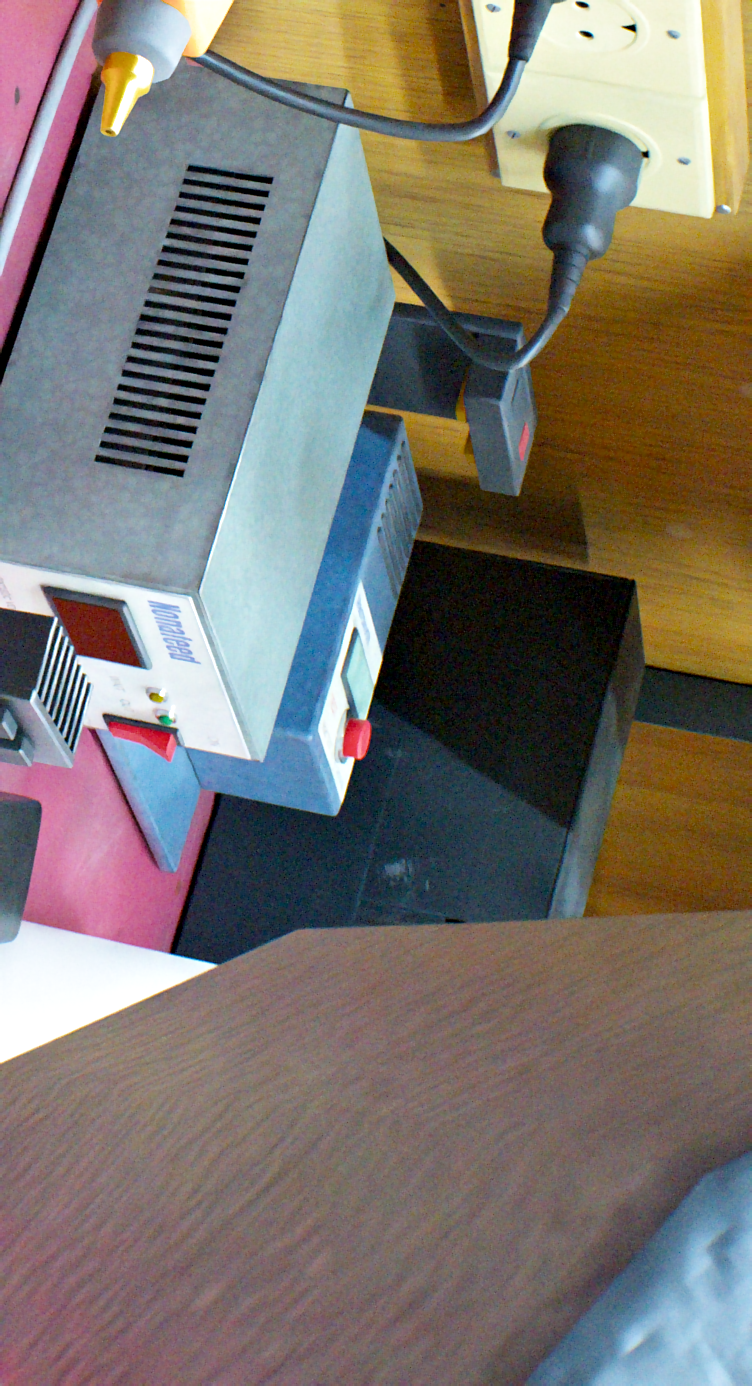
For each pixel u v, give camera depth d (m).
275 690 1.335
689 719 1.848
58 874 1.448
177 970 1.341
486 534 1.787
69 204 1.296
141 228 1.285
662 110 1.331
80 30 1.287
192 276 1.271
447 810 1.644
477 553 1.706
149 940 1.603
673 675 1.862
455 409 1.473
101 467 1.240
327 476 1.359
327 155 1.285
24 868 1.321
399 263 1.394
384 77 1.441
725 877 2.107
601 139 1.348
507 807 1.639
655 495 1.693
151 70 0.923
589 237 1.339
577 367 1.605
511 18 1.308
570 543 1.767
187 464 1.234
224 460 1.232
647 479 1.681
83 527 1.230
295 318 1.273
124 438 1.244
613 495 1.706
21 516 1.237
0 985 1.329
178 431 1.241
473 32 1.340
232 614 1.255
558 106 1.351
